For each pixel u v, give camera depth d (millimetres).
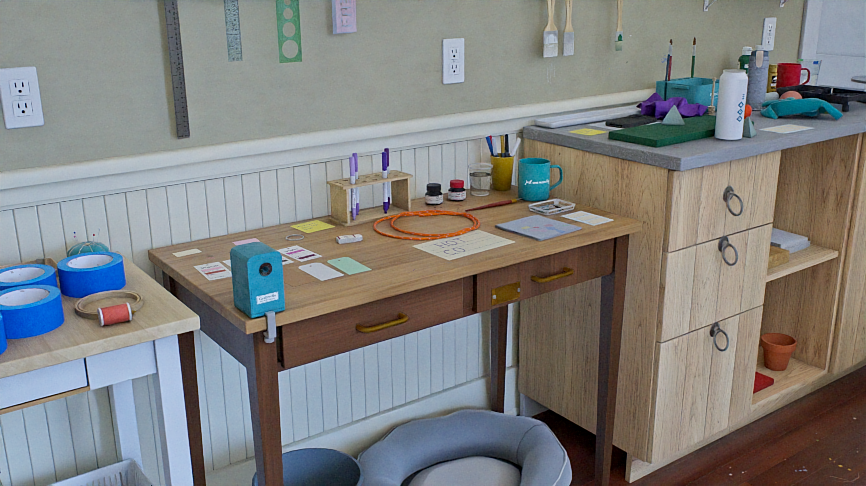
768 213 2259
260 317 1469
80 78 1694
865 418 2612
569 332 2381
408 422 2337
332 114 2047
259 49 1899
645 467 2321
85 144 1730
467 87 2266
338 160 2087
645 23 2608
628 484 2291
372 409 2340
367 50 2061
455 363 2484
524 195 2186
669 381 2178
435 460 2307
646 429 2210
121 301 1520
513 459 2302
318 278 1652
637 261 2128
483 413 2368
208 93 1855
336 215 2022
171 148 1836
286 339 1528
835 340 2674
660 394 2168
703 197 2075
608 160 2144
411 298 1675
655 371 2150
